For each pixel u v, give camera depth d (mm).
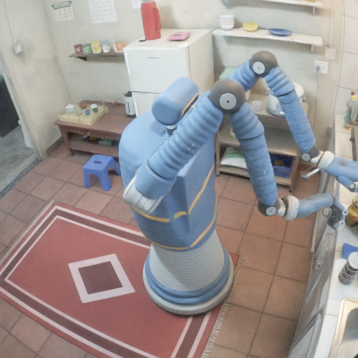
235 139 2437
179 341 1622
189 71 1939
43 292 1954
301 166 2639
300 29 1879
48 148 3298
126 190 1009
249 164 915
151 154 1057
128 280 1991
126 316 1782
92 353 1592
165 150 923
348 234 1145
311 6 1718
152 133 1145
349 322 952
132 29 2478
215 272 1650
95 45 2616
